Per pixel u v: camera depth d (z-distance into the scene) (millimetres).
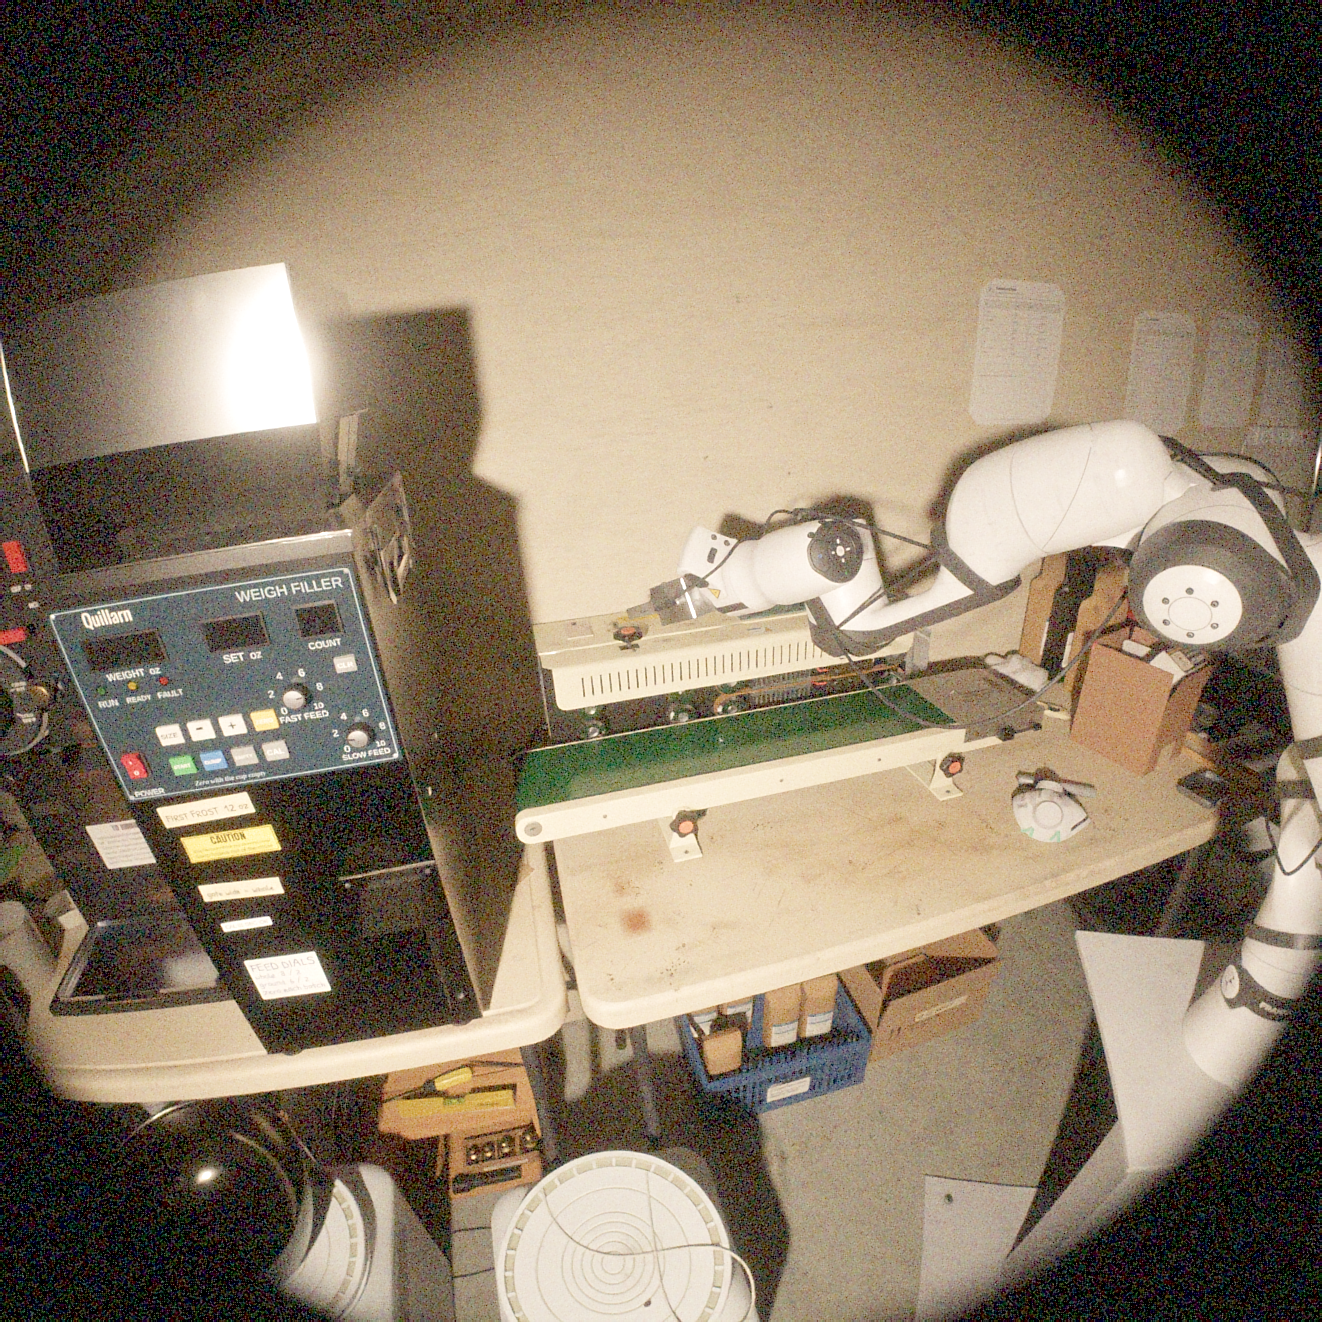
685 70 895
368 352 962
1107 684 1088
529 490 1106
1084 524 511
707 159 958
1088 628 1266
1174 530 438
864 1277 1079
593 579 1197
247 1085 682
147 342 428
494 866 986
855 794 1089
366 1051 706
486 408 1037
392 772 577
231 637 492
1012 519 549
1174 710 1020
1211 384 1349
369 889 619
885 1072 1490
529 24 823
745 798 993
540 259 966
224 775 538
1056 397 1270
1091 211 1123
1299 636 426
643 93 898
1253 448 1462
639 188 955
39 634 569
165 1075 662
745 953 812
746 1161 1328
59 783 747
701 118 930
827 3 886
